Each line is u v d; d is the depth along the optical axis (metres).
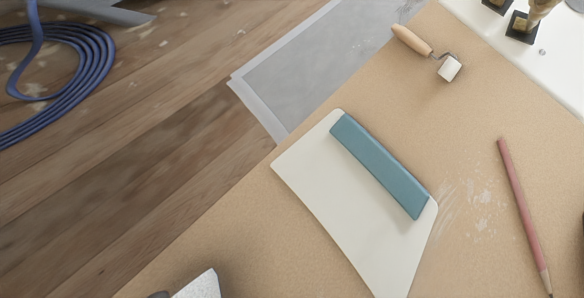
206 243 0.372
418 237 0.361
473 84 0.441
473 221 0.368
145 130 1.092
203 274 0.340
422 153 0.399
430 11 0.500
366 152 0.391
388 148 0.403
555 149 0.402
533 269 0.353
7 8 1.278
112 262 0.958
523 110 0.424
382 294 0.344
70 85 1.159
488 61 0.458
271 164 0.397
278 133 1.065
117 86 1.159
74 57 1.209
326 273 0.354
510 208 0.374
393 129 0.413
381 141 0.407
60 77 1.179
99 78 1.163
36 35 1.065
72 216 1.007
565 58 0.460
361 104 0.429
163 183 1.024
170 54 1.206
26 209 1.023
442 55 0.445
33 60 1.208
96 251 0.970
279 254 0.363
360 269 0.352
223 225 0.377
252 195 0.387
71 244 0.982
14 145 1.095
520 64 0.455
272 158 0.403
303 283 0.353
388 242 0.360
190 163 1.042
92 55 1.204
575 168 0.393
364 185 0.383
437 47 0.469
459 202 0.376
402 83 0.442
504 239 0.362
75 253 0.973
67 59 1.206
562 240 0.363
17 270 0.970
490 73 0.449
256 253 0.365
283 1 1.309
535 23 0.401
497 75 0.447
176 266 0.366
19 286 0.957
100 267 0.956
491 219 0.369
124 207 1.006
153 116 1.110
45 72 1.188
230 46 1.216
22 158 1.078
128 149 1.070
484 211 0.372
